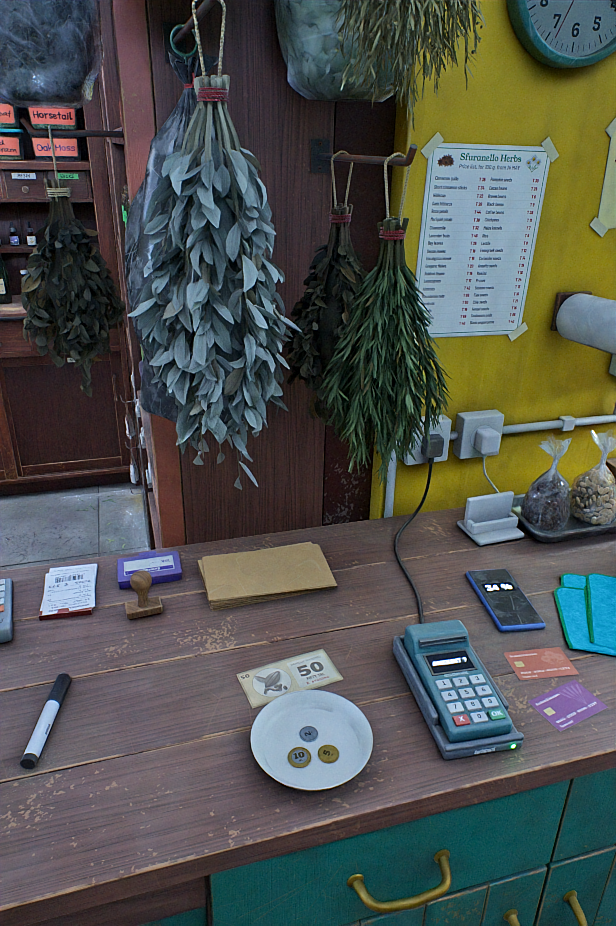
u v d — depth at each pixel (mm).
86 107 2680
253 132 1006
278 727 814
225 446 1209
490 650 952
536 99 1053
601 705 860
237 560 1115
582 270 1205
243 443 857
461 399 1248
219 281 721
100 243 2901
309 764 768
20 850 676
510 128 1061
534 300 1203
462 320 1177
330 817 713
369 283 821
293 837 702
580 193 1141
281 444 1239
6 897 635
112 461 3283
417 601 1045
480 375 1238
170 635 970
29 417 3086
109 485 3343
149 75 939
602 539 1226
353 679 896
